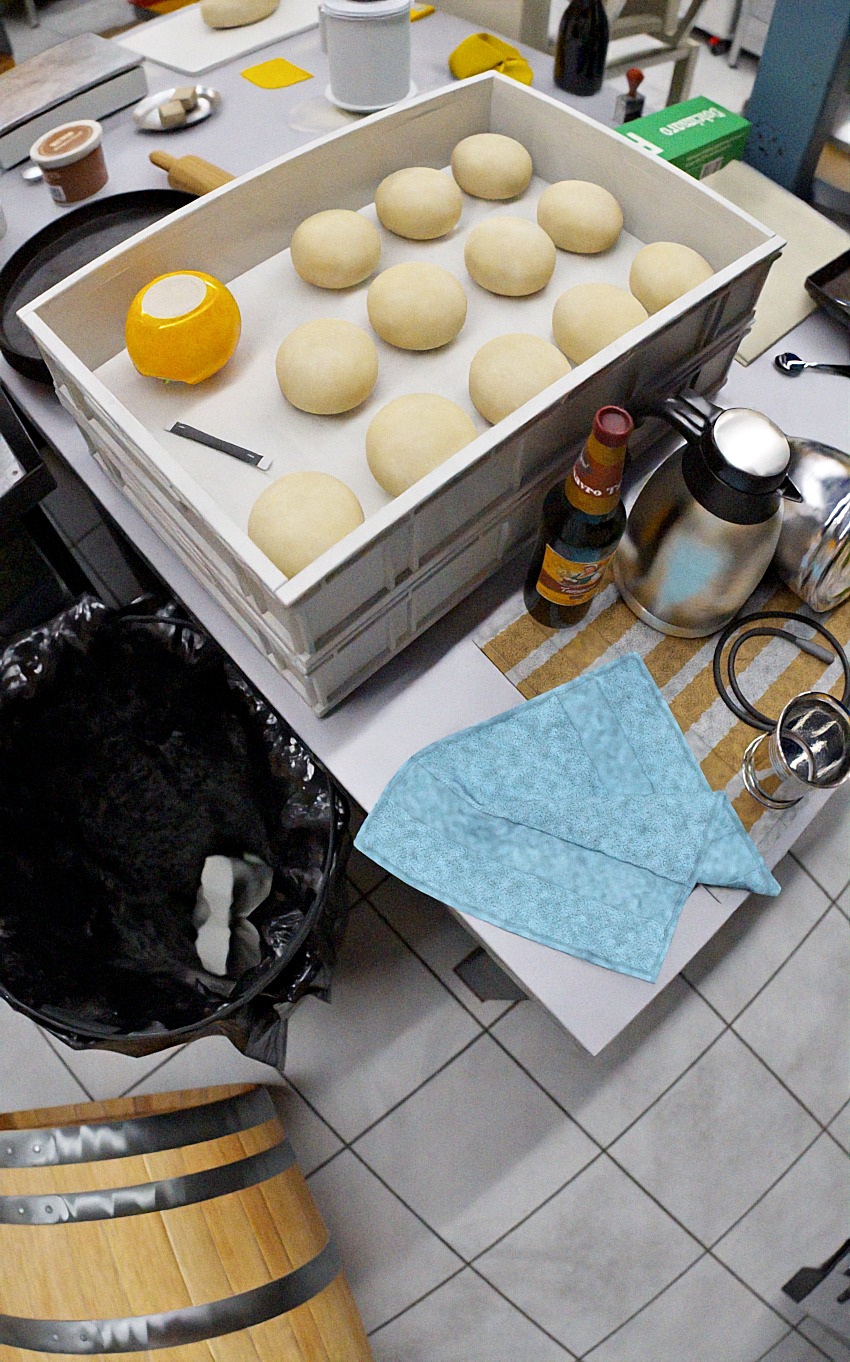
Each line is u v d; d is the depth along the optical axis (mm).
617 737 752
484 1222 1381
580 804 716
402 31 953
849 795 1644
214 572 684
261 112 1116
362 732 767
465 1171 1419
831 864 1595
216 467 713
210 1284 864
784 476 594
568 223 758
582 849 714
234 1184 978
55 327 684
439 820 732
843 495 671
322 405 700
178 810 1319
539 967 693
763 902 1576
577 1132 1438
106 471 845
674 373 739
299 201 768
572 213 752
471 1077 1483
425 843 728
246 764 1192
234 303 695
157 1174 924
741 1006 1507
